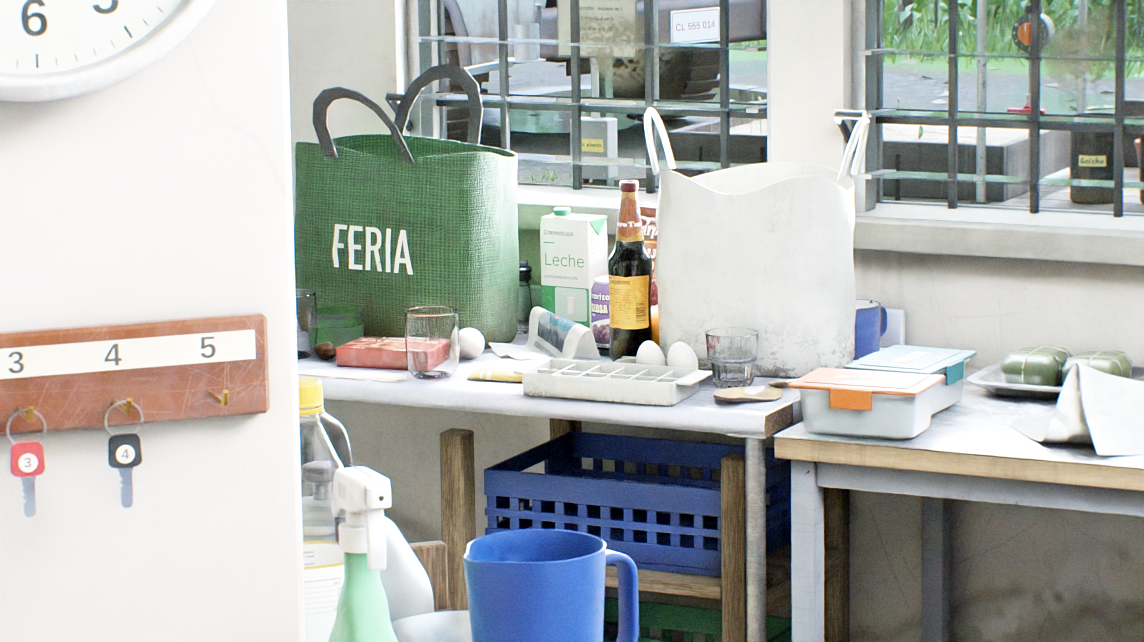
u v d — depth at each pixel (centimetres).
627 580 256.2
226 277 223.2
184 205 221.4
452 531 485.7
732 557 465.2
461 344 490.1
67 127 217.8
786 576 478.3
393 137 497.0
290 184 223.9
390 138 519.4
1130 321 480.8
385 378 478.6
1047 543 492.3
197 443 224.3
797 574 448.3
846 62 496.2
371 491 240.6
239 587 227.0
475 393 469.7
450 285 498.7
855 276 499.6
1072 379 435.2
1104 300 482.1
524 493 484.0
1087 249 476.8
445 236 496.9
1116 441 429.7
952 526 498.9
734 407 454.0
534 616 245.6
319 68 537.1
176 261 221.8
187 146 220.9
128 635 224.8
